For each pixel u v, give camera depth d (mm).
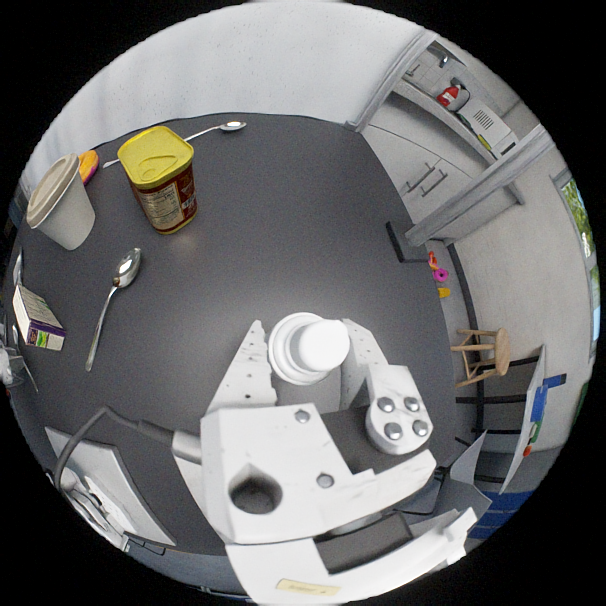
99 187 174
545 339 616
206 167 224
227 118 261
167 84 148
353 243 249
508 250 914
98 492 62
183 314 179
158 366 161
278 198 237
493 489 433
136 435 134
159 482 124
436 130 385
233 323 190
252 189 231
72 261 147
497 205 802
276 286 210
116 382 142
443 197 775
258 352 88
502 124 302
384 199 292
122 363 149
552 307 555
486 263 1140
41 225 70
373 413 54
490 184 121
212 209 212
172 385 161
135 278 172
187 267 190
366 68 181
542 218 515
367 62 164
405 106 320
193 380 168
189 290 186
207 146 234
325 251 235
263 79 206
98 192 172
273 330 105
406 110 334
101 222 169
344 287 230
